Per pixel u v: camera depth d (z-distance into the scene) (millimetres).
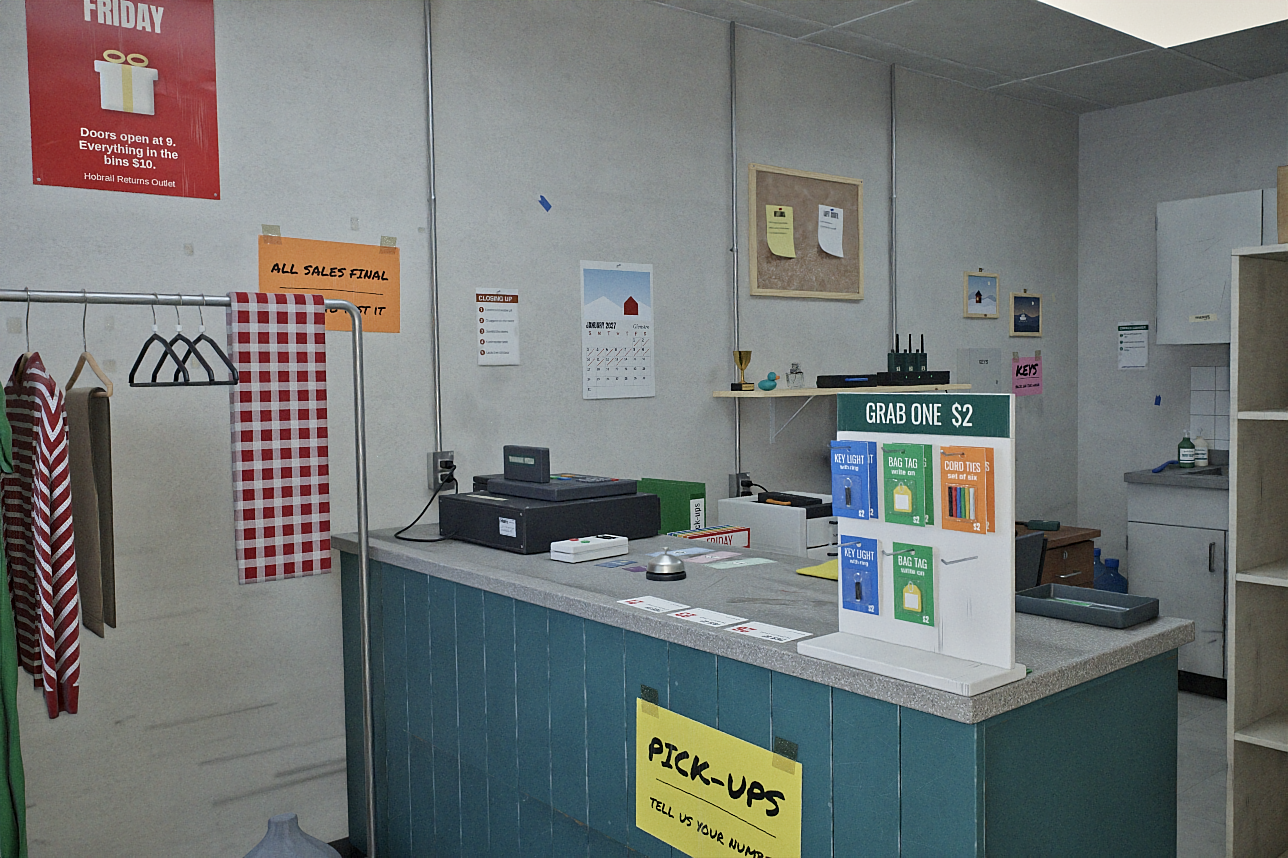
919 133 4572
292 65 2871
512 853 2340
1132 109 5165
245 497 2504
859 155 4332
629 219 3602
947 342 4737
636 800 1995
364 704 2722
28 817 2526
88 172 2566
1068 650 1637
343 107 2964
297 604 2920
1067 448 5391
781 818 1712
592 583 2212
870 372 4412
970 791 1444
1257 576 2535
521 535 2569
